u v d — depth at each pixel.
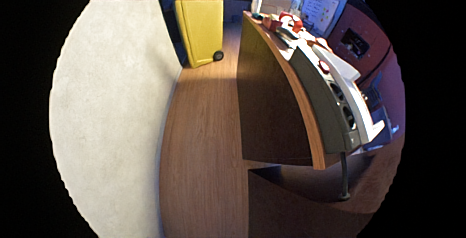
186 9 0.645
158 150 0.858
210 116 1.105
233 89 1.283
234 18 2.570
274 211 0.206
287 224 0.129
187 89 1.267
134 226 0.231
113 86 0.363
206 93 1.242
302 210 0.110
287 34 0.227
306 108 0.157
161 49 0.826
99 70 0.236
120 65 0.386
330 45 1.699
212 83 1.320
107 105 0.330
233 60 1.577
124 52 0.387
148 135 0.736
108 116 0.339
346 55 1.264
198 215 0.638
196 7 0.676
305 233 0.068
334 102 0.098
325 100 0.116
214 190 0.772
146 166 0.640
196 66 1.432
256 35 0.395
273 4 1.021
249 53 0.557
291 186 0.196
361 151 0.815
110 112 0.355
